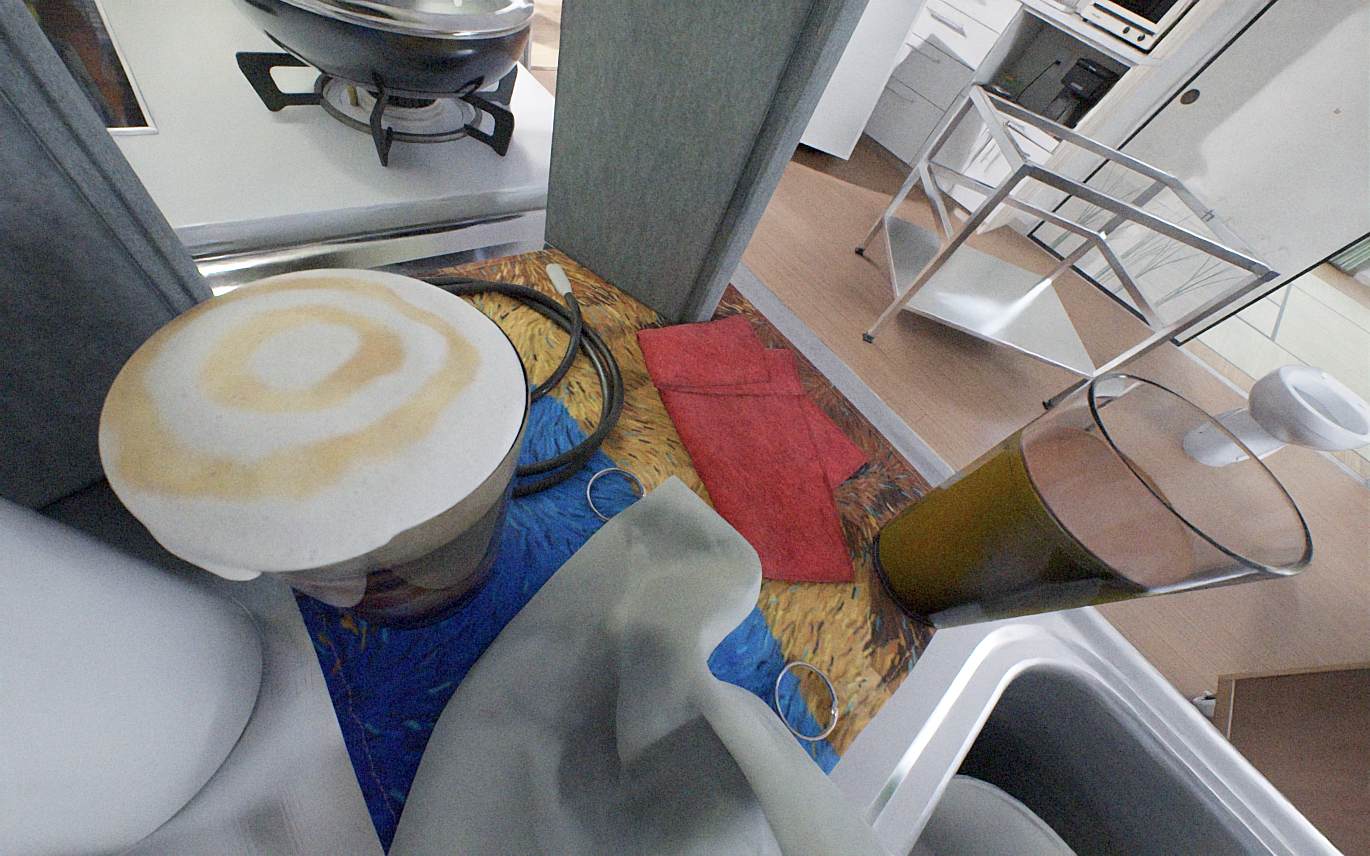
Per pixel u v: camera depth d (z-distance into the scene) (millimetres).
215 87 369
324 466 94
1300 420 1646
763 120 241
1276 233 2192
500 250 357
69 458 189
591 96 279
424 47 312
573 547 244
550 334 322
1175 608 1457
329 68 322
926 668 260
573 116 293
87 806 119
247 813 162
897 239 1927
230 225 302
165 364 97
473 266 339
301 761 173
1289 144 2077
